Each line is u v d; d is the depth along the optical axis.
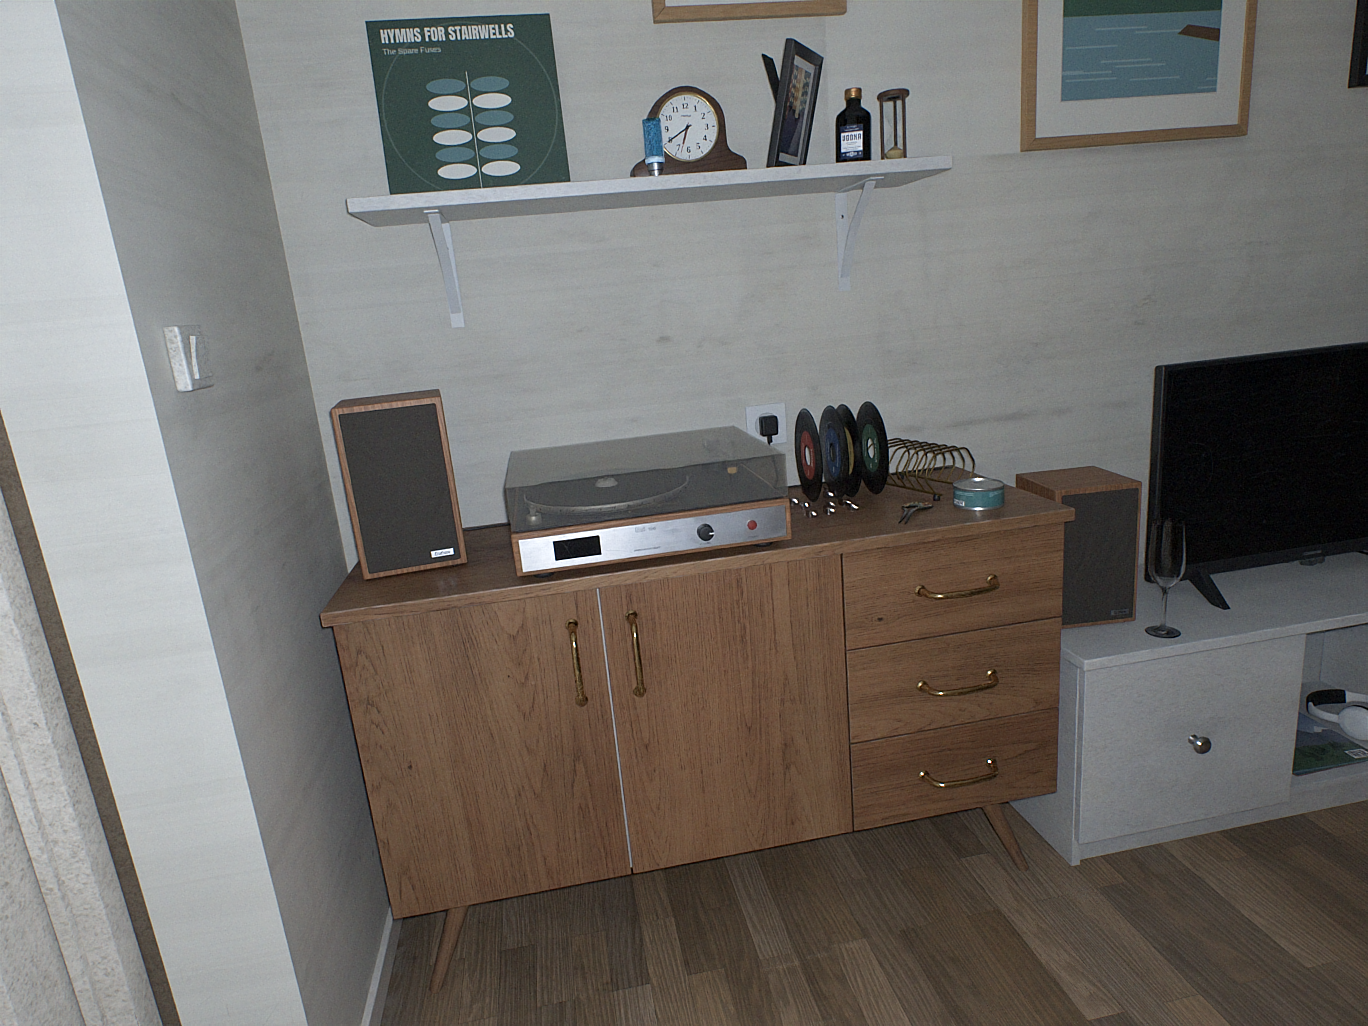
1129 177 1.710
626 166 1.540
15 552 0.904
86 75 0.850
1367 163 1.794
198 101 1.153
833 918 1.535
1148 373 1.820
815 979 1.403
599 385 1.624
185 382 0.961
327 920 1.241
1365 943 1.370
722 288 1.621
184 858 1.027
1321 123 1.754
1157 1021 1.266
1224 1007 1.278
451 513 1.342
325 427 1.555
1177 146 1.712
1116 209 1.721
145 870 1.022
